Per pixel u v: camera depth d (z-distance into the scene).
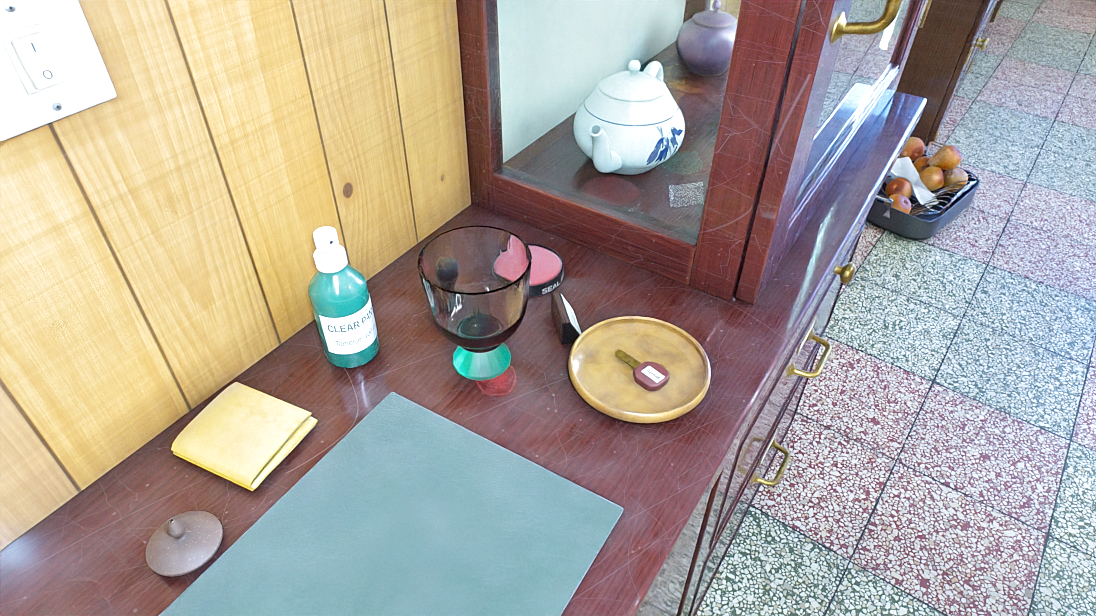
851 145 0.863
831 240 0.777
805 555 1.387
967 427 1.633
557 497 0.521
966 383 1.738
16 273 0.431
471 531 0.499
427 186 0.743
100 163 0.449
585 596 0.468
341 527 0.501
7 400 0.455
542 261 0.719
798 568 1.366
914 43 2.335
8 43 0.366
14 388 0.456
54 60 0.383
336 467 0.539
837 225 0.799
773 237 0.640
